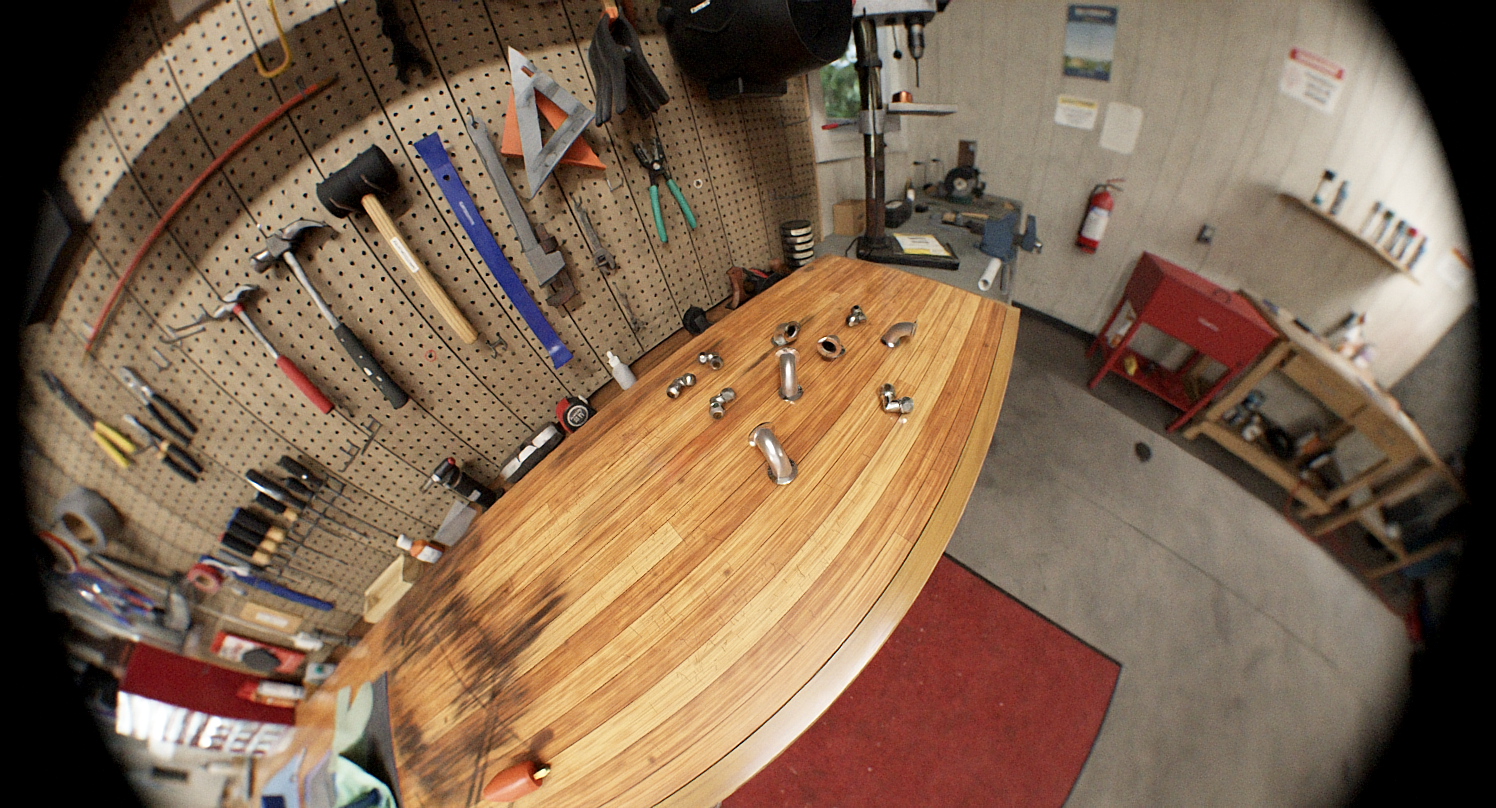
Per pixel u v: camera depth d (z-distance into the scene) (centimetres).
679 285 64.3
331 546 19.0
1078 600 53.9
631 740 15.6
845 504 31.0
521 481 43.2
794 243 74.9
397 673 15.7
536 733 14.9
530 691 18.6
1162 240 58.0
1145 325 88.4
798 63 25.8
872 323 52.7
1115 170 62.3
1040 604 60.6
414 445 32.5
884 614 21.7
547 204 36.2
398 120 12.9
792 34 20.4
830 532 29.2
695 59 28.0
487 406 42.5
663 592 27.6
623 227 48.2
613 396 59.6
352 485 23.1
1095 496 75.2
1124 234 77.2
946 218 88.1
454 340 33.8
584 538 33.8
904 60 74.5
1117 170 61.3
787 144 63.3
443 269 28.2
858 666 18.8
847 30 23.6
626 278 54.2
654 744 15.3
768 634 22.8
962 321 47.9
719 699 18.6
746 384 48.2
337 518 20.5
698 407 46.9
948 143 132.6
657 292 61.0
